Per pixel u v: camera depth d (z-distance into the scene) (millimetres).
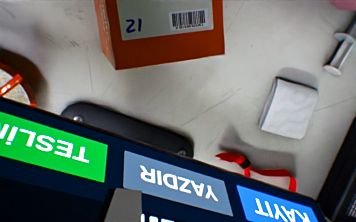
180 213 173
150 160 189
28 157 149
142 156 188
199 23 200
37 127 164
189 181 193
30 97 243
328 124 370
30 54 259
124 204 73
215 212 186
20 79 241
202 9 198
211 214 184
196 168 208
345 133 381
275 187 239
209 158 334
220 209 189
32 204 134
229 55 310
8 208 128
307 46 333
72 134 173
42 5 252
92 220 143
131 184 168
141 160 185
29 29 254
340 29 340
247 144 344
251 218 197
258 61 321
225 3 295
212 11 200
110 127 288
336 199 369
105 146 179
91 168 162
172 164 199
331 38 339
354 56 355
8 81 238
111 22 184
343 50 335
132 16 187
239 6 300
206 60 305
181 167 201
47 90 270
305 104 337
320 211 247
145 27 191
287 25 320
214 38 205
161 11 191
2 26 248
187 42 201
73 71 272
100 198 154
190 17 197
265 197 220
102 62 277
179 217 170
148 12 189
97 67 277
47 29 257
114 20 185
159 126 308
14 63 257
